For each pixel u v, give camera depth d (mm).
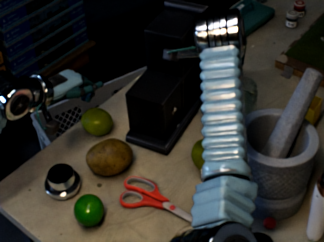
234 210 600
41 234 933
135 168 1051
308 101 876
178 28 1050
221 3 3213
